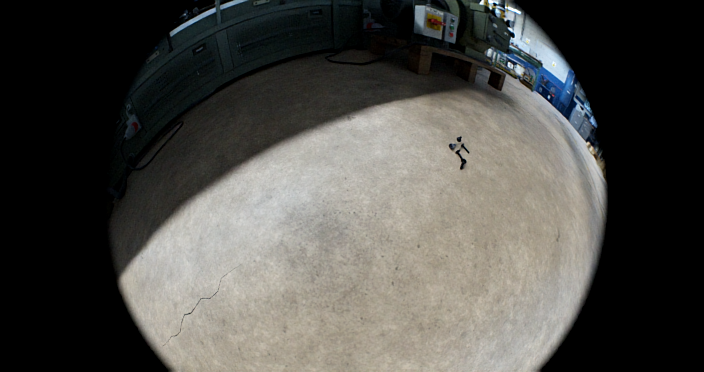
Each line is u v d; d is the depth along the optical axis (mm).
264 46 612
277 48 668
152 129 413
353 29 799
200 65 475
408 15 438
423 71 567
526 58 1397
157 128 442
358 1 600
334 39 792
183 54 305
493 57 2703
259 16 434
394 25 870
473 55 566
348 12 668
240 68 624
